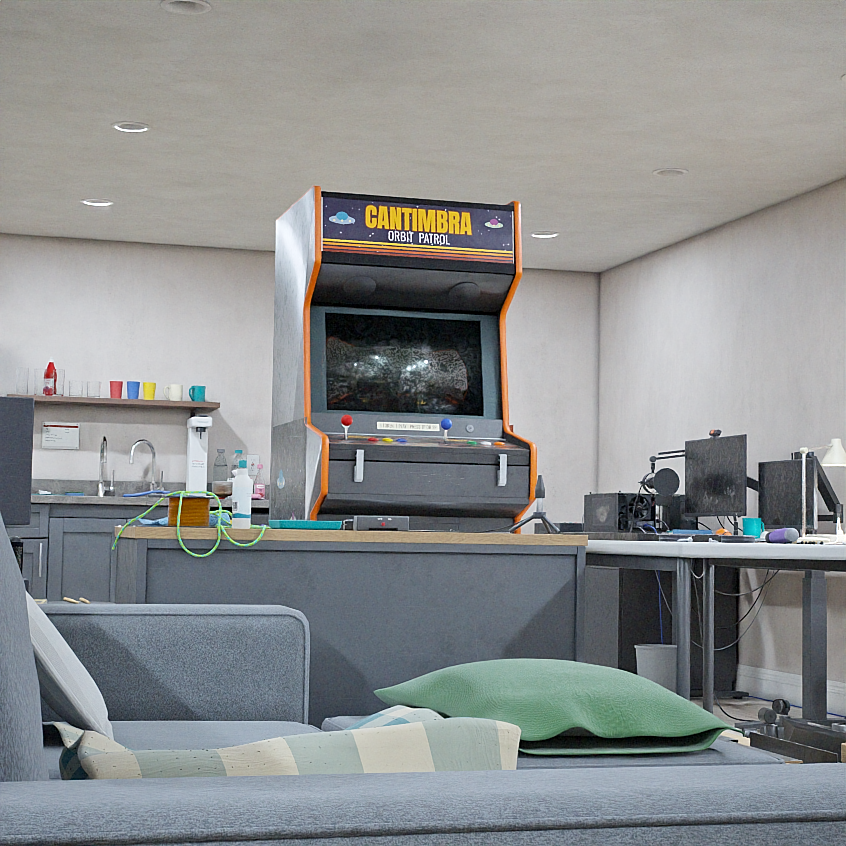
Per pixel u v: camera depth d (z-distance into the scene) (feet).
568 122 21.084
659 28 17.144
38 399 29.066
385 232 16.670
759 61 18.263
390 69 18.829
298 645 9.790
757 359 26.378
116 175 24.756
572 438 32.627
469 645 10.766
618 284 32.043
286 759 5.617
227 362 30.823
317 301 16.916
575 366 32.737
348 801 2.789
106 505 28.180
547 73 18.875
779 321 25.721
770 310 26.018
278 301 18.178
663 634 26.257
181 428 30.513
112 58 18.610
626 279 31.668
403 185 25.071
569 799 2.883
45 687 8.123
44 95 20.262
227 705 9.621
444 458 16.112
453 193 25.591
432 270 16.773
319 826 2.712
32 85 19.816
